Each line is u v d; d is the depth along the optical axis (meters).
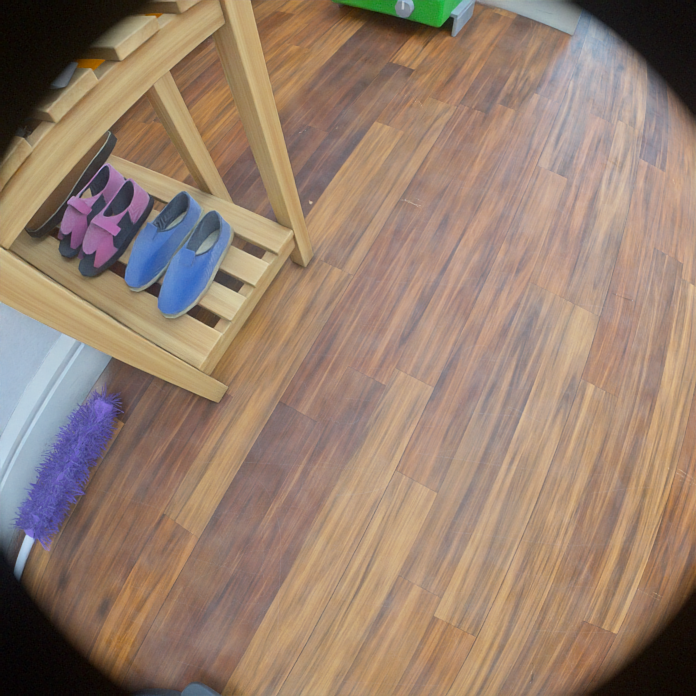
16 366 0.475
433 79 0.841
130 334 0.352
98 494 0.566
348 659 0.490
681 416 0.583
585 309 0.648
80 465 0.539
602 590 0.506
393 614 0.509
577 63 0.873
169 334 0.521
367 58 0.872
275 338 0.643
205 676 0.481
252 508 0.559
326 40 0.902
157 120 0.825
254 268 0.550
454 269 0.677
